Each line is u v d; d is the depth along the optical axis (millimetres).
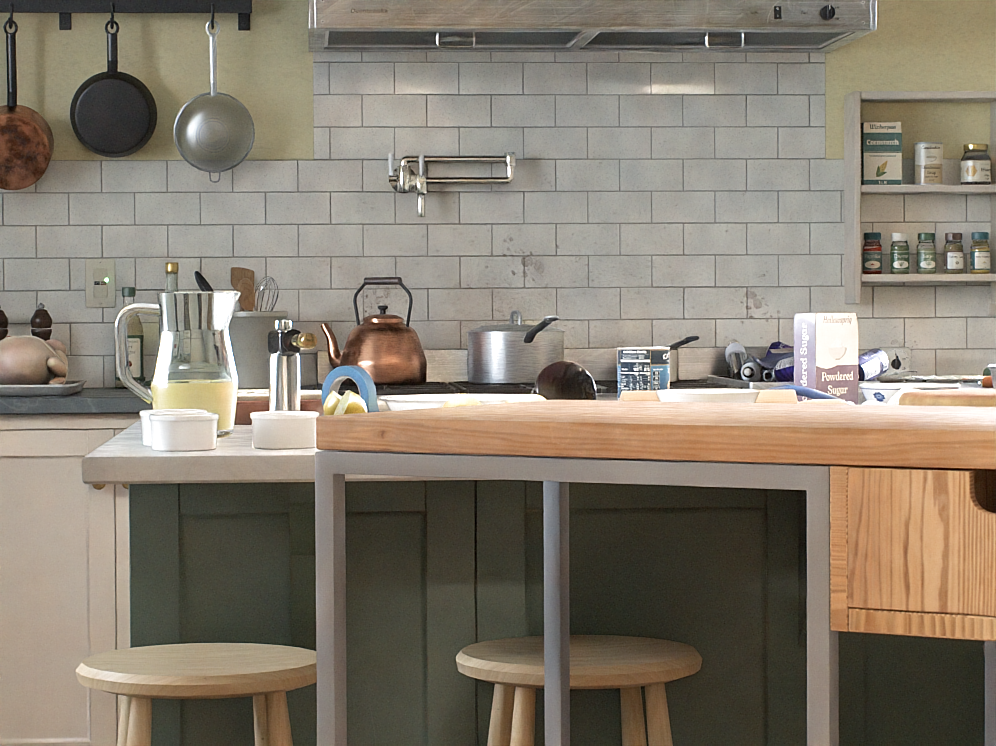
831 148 6043
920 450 2277
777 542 3596
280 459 3157
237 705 3552
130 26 5909
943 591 2266
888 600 2293
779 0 5520
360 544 3560
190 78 5922
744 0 5514
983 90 6068
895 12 6047
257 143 5938
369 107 5957
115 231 5918
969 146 5992
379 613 3564
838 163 6046
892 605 2291
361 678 3565
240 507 3537
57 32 5896
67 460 5316
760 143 6030
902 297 6065
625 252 6011
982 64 6067
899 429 2288
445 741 3567
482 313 5989
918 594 2278
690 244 6023
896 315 6065
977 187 5961
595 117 5998
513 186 5987
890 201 6058
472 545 3563
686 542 3595
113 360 5925
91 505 5314
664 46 5925
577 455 2457
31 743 5316
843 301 6055
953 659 3629
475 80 5974
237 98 5932
